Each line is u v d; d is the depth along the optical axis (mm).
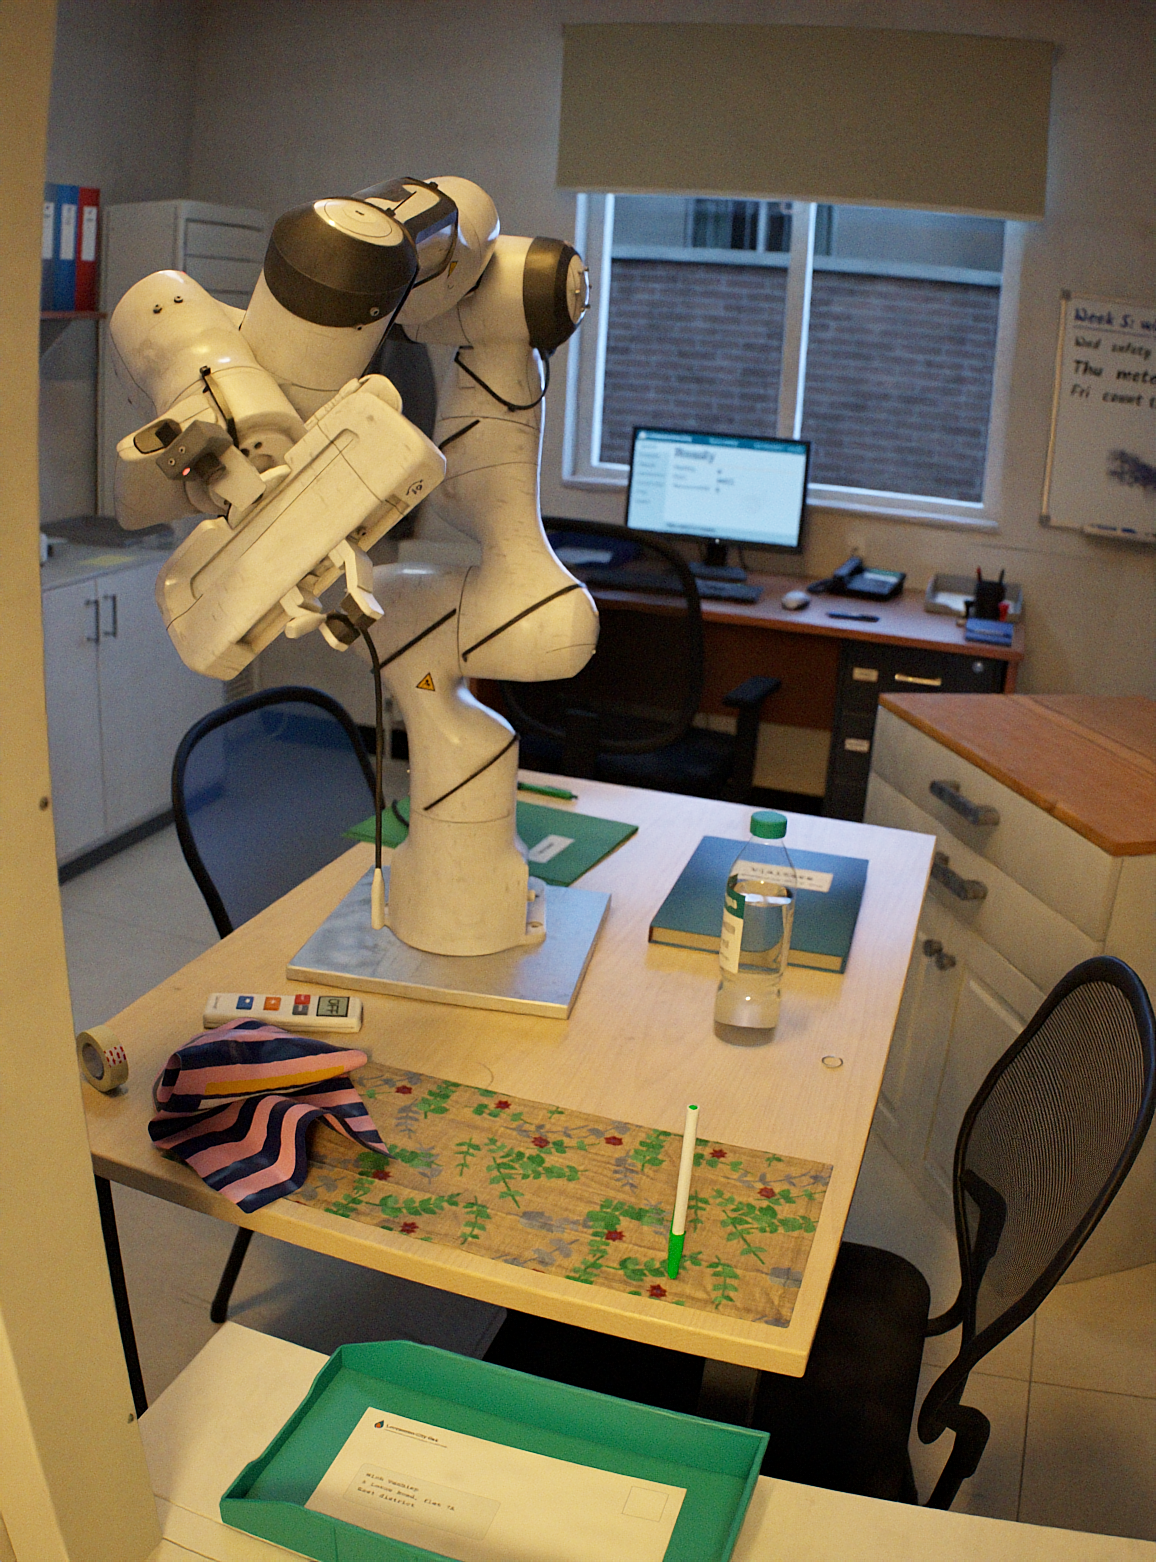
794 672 3852
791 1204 1000
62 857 3241
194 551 799
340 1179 1001
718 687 3940
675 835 1780
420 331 1245
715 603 3295
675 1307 878
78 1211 596
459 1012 1280
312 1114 994
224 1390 832
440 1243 935
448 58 3741
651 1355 1202
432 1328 1845
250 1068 1050
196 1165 987
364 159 3916
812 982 1380
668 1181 1026
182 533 3914
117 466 768
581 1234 954
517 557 1274
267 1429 800
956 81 3257
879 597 3469
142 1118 1056
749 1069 1203
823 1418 1119
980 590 3262
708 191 3563
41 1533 594
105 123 3647
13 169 452
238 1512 703
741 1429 768
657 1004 1319
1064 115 3235
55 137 3452
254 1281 1911
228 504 829
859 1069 1209
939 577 3681
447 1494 751
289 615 780
